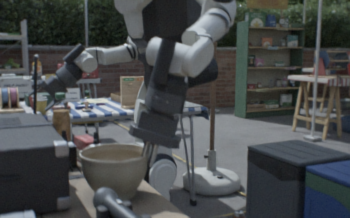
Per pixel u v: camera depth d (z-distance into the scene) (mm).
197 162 3935
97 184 905
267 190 1968
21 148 818
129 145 1032
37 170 835
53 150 843
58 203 863
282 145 2085
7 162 809
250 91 6708
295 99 6894
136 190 1010
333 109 7467
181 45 904
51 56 6224
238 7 8061
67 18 6485
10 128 1005
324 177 1631
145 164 938
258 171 2019
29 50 6082
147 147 948
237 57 6475
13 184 819
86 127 5200
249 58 6483
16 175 819
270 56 6780
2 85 4138
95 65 1666
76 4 6775
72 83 1671
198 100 7407
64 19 6479
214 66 1599
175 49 896
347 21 9223
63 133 1209
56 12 6794
